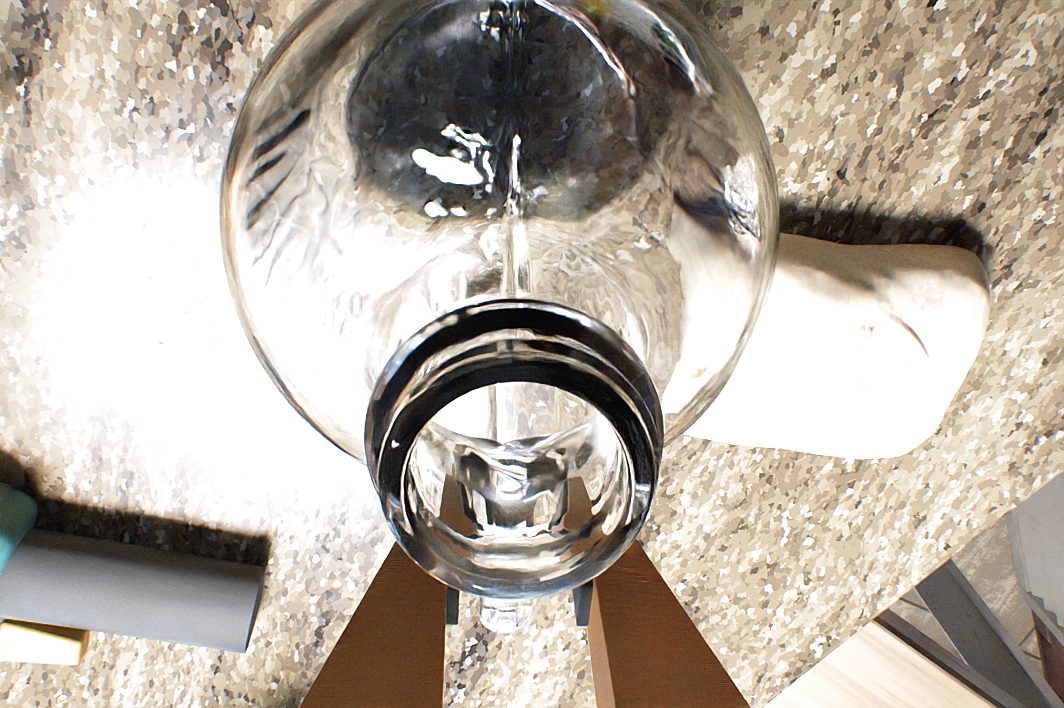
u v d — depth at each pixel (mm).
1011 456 439
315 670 467
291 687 470
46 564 403
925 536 454
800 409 378
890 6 363
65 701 466
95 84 360
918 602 1573
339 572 446
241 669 464
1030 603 1502
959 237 399
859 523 449
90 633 452
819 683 666
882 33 366
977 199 393
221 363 404
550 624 463
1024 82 376
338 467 425
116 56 357
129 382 406
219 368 405
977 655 876
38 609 406
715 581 458
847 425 383
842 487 442
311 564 444
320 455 423
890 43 368
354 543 441
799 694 669
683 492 439
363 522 437
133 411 411
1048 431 435
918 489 444
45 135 367
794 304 356
